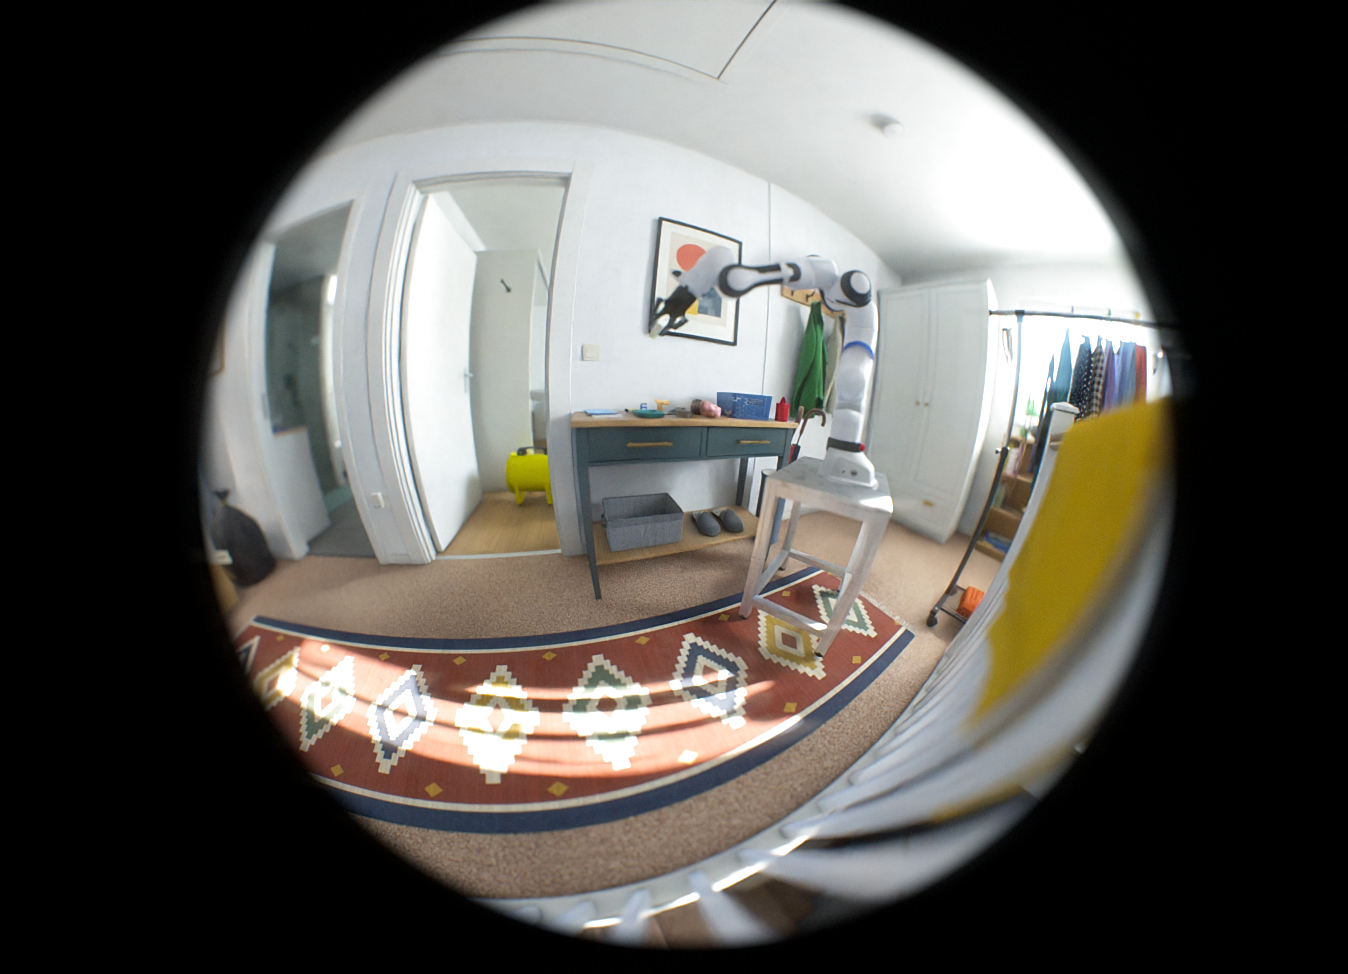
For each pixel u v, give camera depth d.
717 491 1.572
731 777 0.379
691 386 1.314
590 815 0.255
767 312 1.352
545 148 0.612
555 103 0.441
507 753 0.348
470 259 1.173
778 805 0.293
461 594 0.861
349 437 0.647
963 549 1.320
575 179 0.737
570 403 1.096
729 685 0.668
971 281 0.942
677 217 0.994
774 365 1.475
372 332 0.588
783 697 0.610
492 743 0.358
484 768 0.283
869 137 0.518
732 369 1.376
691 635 0.877
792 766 0.392
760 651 0.801
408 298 0.691
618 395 1.185
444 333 1.093
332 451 1.346
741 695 0.630
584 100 0.463
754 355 1.403
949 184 0.551
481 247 1.560
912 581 1.098
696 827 0.254
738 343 1.343
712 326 1.247
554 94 0.388
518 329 1.716
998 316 1.062
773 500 0.791
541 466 1.767
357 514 1.149
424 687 0.417
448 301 1.055
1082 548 0.071
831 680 0.645
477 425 1.793
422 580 0.851
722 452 1.042
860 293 0.575
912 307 1.443
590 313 1.018
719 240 1.103
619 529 1.028
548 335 0.976
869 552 0.616
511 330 1.694
